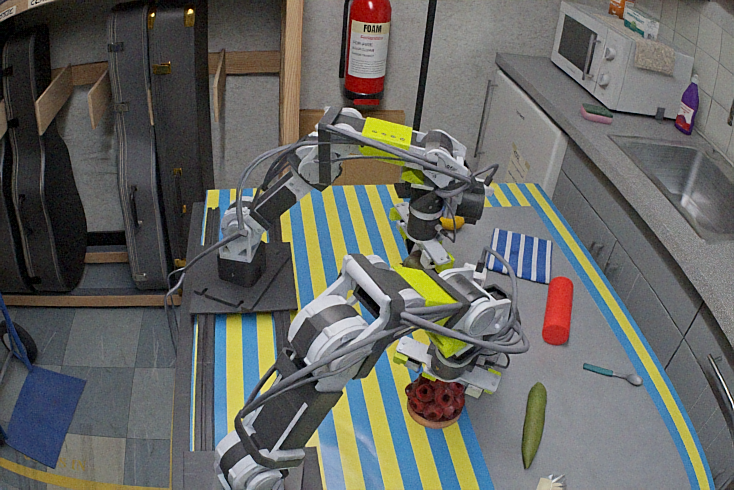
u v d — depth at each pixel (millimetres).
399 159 853
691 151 1558
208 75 1863
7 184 1634
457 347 690
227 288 1049
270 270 1102
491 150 2163
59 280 1823
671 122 1708
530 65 1956
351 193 1437
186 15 1385
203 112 1736
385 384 954
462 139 2295
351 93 1934
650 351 1049
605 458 833
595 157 1433
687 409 1065
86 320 1963
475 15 1967
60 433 1522
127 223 1789
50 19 1656
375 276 562
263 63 1918
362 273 566
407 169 893
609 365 1014
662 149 1536
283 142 1611
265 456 598
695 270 1030
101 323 1962
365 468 814
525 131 1856
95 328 1937
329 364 555
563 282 1126
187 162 1662
